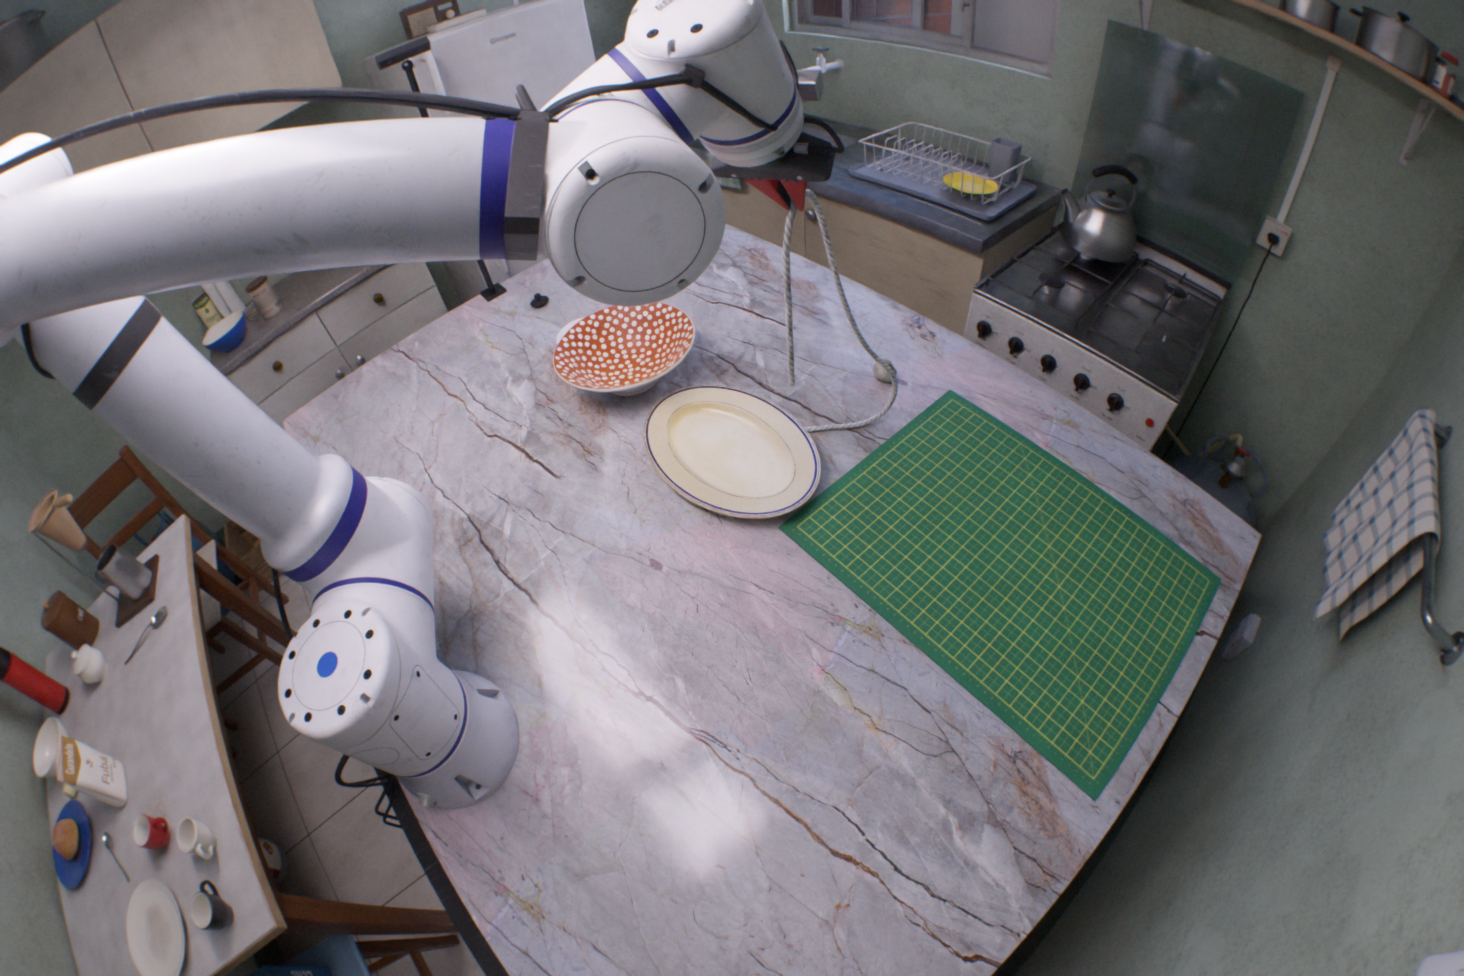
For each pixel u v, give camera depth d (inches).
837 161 60.25
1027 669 27.95
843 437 39.05
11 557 32.97
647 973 20.93
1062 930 35.07
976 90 53.03
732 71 13.41
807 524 34.92
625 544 35.39
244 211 8.08
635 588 33.46
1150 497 33.61
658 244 11.38
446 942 41.94
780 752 27.06
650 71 13.13
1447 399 20.68
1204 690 45.08
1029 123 51.28
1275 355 44.30
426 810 26.00
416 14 49.75
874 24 56.85
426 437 43.51
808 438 37.77
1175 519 32.35
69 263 6.36
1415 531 17.45
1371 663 20.02
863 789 25.51
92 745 27.15
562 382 45.55
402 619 22.60
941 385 41.40
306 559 20.78
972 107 54.99
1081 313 43.41
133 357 12.75
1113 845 39.78
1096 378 41.80
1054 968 30.76
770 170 20.18
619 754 27.61
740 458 38.30
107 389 12.25
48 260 5.98
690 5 12.15
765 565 33.61
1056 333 42.40
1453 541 16.11
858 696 28.39
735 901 22.85
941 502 34.95
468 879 23.77
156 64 28.87
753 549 34.35
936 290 56.27
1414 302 27.81
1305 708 24.99
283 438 19.80
